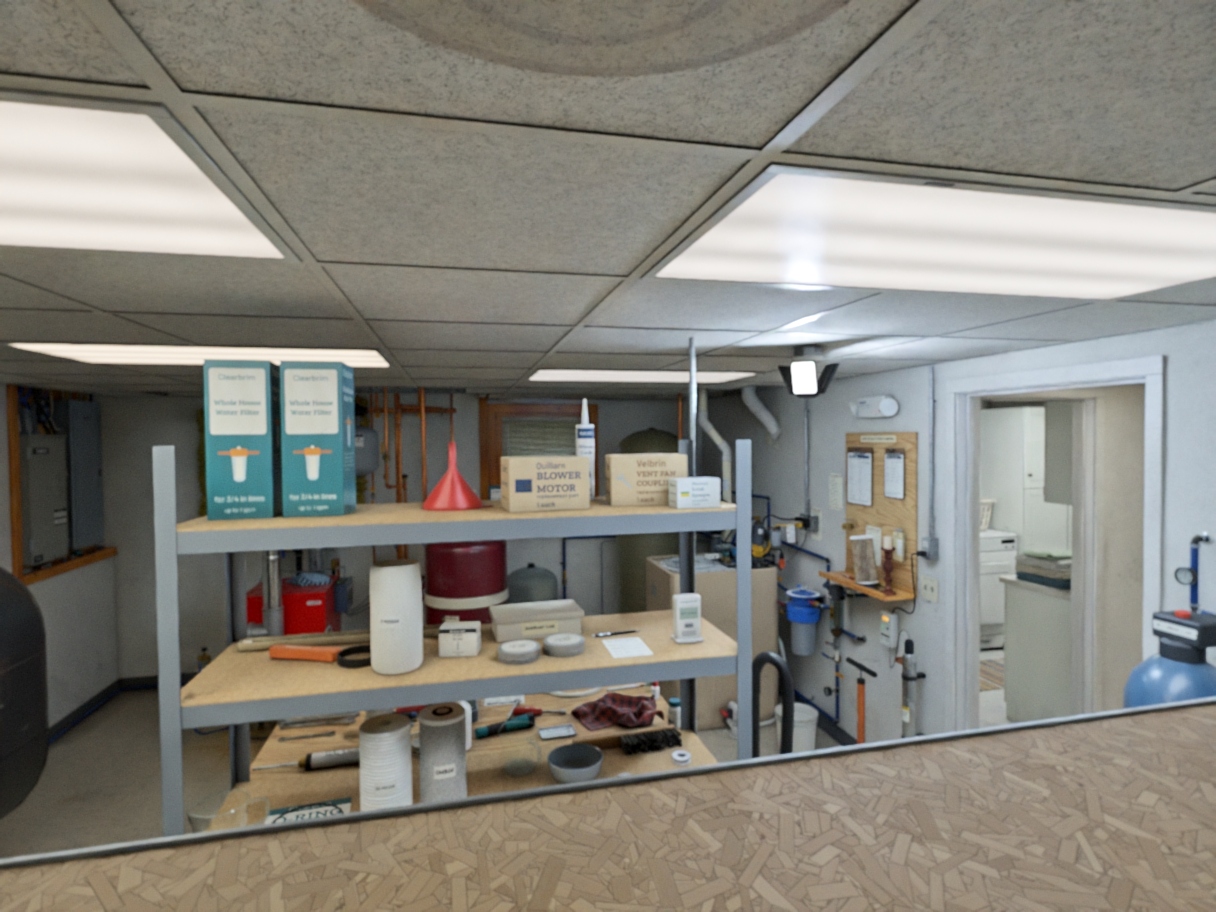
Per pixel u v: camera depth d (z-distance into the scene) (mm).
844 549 3853
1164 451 2098
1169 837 149
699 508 1645
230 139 717
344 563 5189
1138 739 197
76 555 4434
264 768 1852
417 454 5301
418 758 1941
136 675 4868
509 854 145
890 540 3244
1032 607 4041
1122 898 130
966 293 1510
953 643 2994
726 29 531
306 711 1407
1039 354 2544
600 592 5679
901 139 732
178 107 641
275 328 1941
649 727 2133
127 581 4841
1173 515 2075
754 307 1689
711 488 1663
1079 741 196
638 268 1273
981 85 620
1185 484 2039
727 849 146
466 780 1642
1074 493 3609
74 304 1559
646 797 168
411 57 566
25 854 2946
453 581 4300
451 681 1477
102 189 845
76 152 736
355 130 699
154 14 505
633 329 2001
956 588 2987
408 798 1551
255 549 1377
